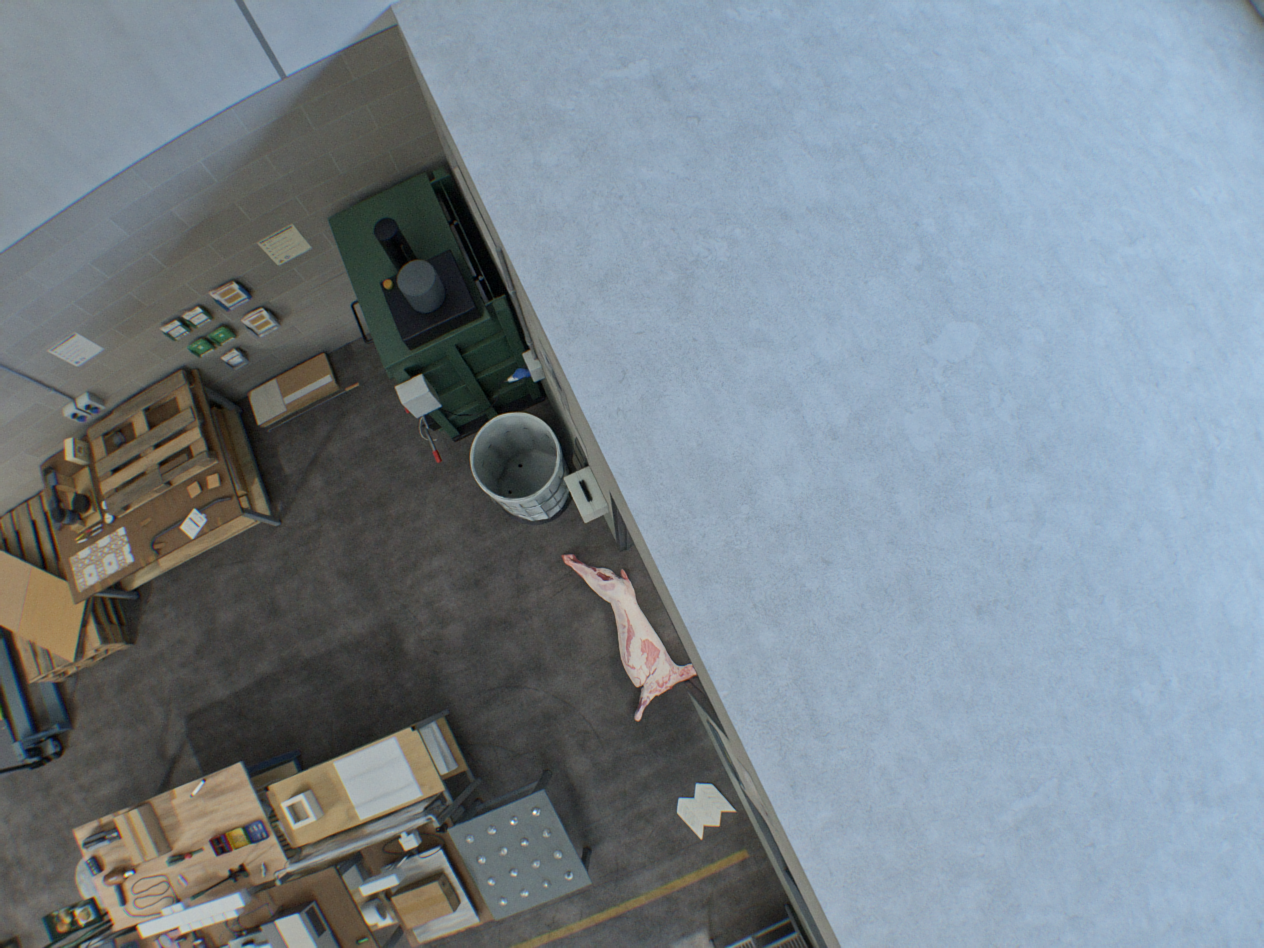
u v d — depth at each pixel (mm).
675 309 2509
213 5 2286
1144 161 2626
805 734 2291
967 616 2344
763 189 2581
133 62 2311
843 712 2301
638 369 2477
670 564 2378
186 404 4404
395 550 5128
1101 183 2603
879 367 2476
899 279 2527
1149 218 2581
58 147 2447
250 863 3926
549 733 4932
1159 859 2189
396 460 5226
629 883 4764
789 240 2549
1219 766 2238
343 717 4945
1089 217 2576
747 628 2345
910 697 2305
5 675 4875
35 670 4550
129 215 3050
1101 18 2752
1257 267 2555
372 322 3686
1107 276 2537
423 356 3734
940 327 2499
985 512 2398
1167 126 2659
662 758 4903
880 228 2558
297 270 4230
